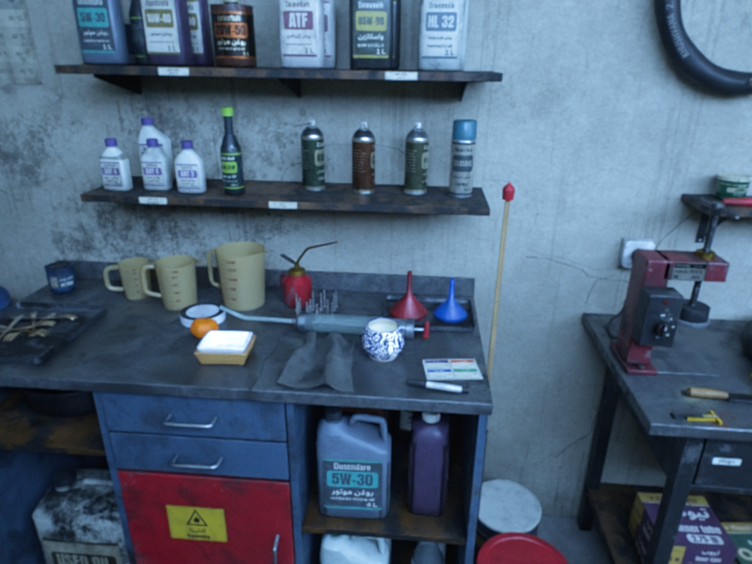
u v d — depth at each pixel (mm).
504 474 1999
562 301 1725
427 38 1272
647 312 1286
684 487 1290
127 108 1610
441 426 1359
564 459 1952
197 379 1245
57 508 1607
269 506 1362
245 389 1211
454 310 1530
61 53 1566
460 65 1290
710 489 1292
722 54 1429
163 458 1328
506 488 1904
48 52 1568
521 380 1845
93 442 1383
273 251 1742
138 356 1337
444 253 1698
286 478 1321
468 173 1457
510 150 1564
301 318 1442
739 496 1897
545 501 2030
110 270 1778
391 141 1582
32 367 1284
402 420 1697
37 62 1578
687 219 1597
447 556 1778
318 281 1732
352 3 1254
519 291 1725
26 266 1837
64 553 1627
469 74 1261
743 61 1432
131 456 1334
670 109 1489
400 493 1510
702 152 1524
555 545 1929
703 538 1540
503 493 1881
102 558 1622
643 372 1379
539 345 1790
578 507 2028
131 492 1382
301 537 1400
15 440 1387
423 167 1484
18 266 1839
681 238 1619
